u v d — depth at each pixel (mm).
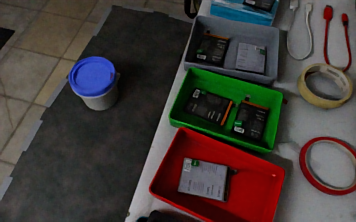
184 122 453
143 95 1977
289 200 394
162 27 2319
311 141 431
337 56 528
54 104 1939
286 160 423
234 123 446
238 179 406
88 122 1868
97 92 1681
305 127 452
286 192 399
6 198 1616
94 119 1879
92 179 1673
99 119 1879
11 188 1645
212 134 419
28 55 2165
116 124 1860
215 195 389
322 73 499
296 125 454
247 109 460
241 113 456
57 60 2140
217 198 387
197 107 462
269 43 540
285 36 554
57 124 1860
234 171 404
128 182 1664
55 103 1943
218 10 567
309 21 575
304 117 461
